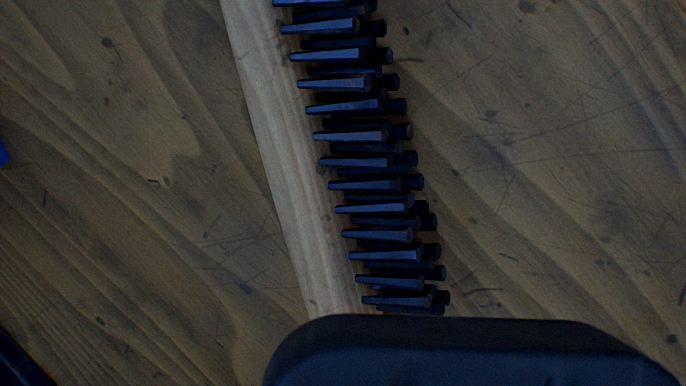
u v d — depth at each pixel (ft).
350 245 1.188
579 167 1.082
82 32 1.250
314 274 1.172
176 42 1.202
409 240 1.117
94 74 1.277
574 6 0.994
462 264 1.207
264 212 1.284
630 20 0.978
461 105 1.100
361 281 1.170
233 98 1.212
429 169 1.157
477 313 1.236
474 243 1.185
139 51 1.230
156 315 1.464
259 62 1.052
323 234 1.145
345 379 0.385
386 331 0.419
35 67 1.310
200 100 1.233
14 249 1.516
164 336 1.481
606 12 0.984
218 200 1.304
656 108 1.014
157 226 1.370
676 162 1.035
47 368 1.639
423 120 1.128
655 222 1.080
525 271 1.178
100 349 1.557
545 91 1.053
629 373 0.389
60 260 1.486
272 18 1.033
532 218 1.138
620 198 1.082
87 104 1.307
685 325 1.130
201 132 1.258
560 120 1.063
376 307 1.219
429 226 1.174
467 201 1.159
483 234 1.174
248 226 1.307
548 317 1.198
